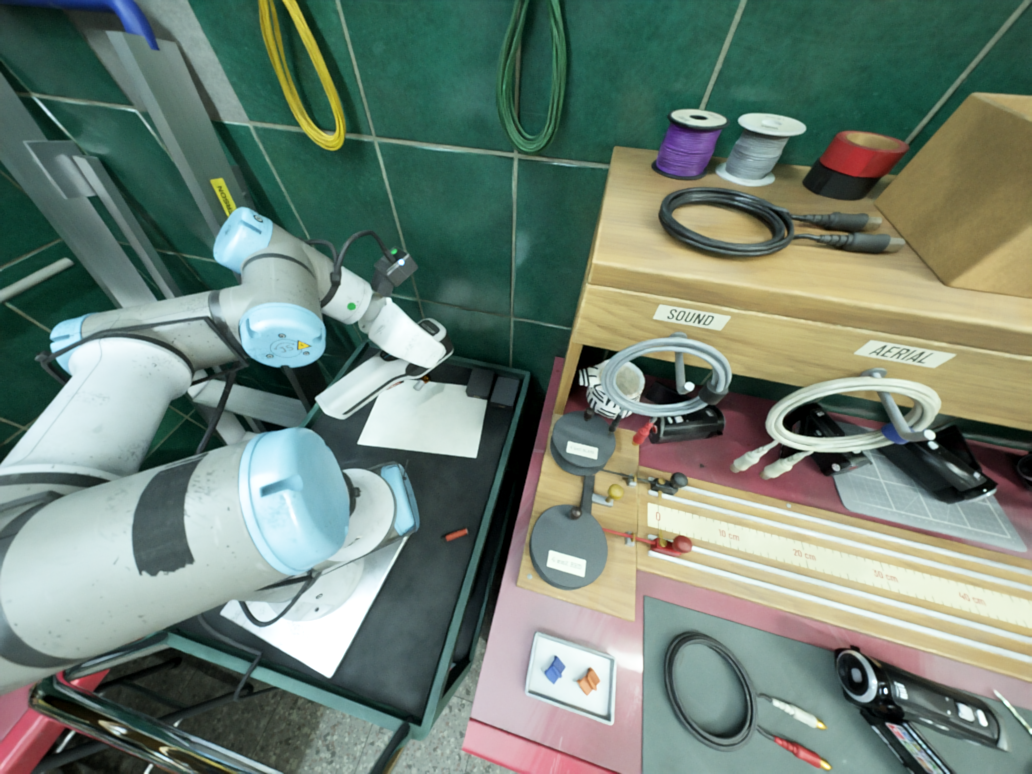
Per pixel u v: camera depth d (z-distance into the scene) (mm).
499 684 376
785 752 347
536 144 374
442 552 517
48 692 310
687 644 387
